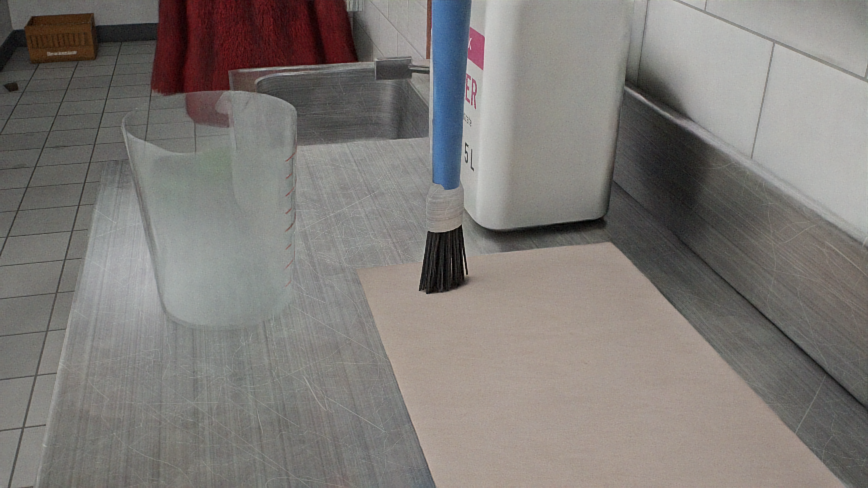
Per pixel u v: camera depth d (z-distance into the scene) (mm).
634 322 630
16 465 1761
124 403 534
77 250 2612
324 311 636
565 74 698
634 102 806
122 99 3933
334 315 632
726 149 678
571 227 772
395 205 806
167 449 497
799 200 592
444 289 667
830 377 573
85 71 4330
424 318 629
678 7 758
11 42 4599
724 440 513
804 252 587
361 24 2312
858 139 558
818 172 600
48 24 4602
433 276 658
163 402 536
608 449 504
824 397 553
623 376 570
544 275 690
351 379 562
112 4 4774
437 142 613
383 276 684
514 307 646
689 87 754
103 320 618
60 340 2176
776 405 545
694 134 712
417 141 959
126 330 607
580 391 554
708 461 496
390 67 1088
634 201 826
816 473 488
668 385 562
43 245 2636
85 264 692
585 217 769
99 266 689
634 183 823
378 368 574
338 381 560
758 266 641
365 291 662
